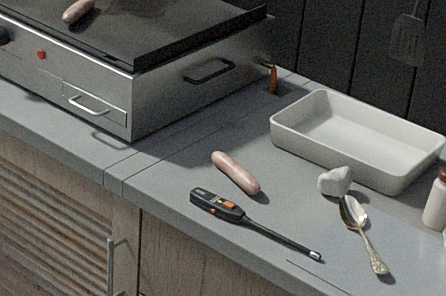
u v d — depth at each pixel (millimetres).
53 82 1904
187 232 1662
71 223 1905
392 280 1533
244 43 1992
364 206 1711
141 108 1802
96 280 1921
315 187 1758
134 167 1766
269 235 1617
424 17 1902
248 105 2011
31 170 1920
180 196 1697
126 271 1836
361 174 1762
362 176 1763
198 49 1877
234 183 1747
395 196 1754
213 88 1967
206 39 1904
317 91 1977
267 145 1875
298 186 1756
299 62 2147
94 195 1813
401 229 1658
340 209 1665
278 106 2018
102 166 1761
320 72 2119
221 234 1609
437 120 1969
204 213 1657
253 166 1803
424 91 1964
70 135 1847
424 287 1524
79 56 1821
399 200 1743
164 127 1903
